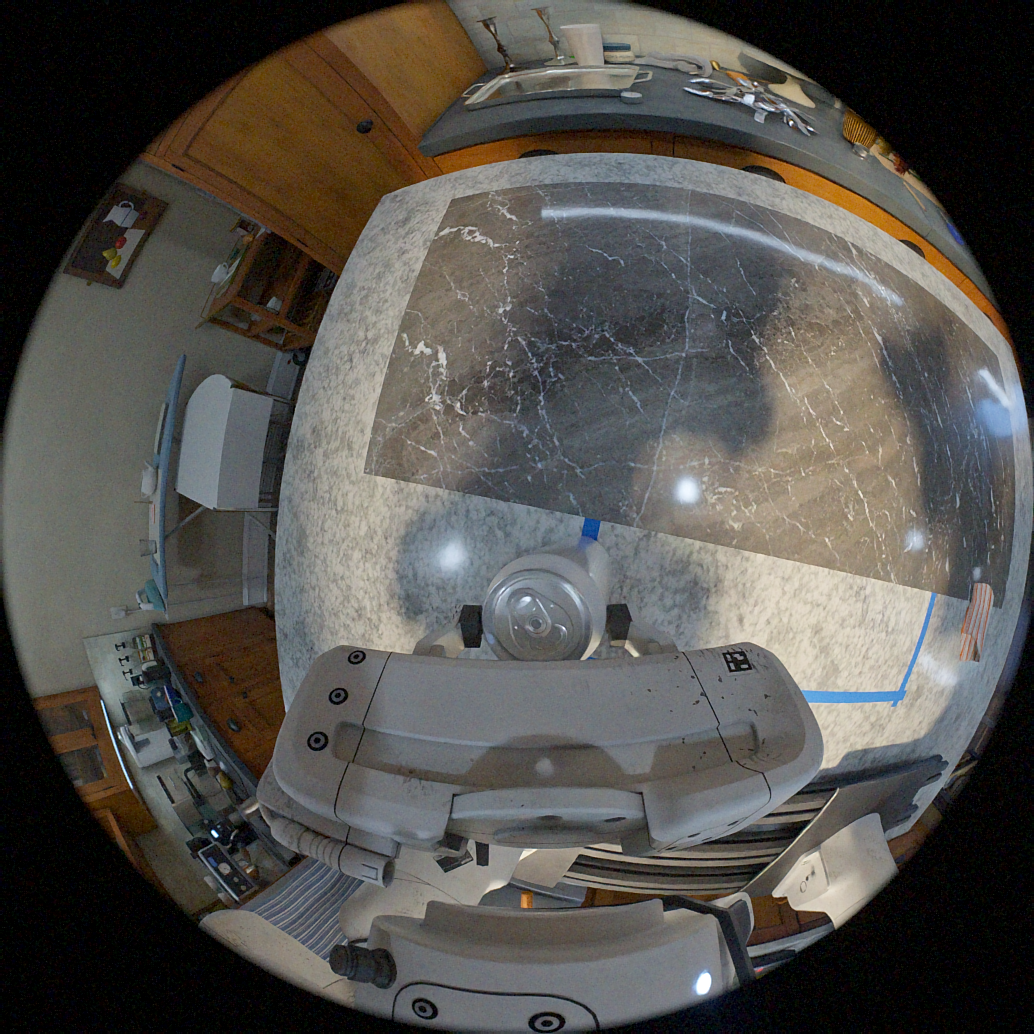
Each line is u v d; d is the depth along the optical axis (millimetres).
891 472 193
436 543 352
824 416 224
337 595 404
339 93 159
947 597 145
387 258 392
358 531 389
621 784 69
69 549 436
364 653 117
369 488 383
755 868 192
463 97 295
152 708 755
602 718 90
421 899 133
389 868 52
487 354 334
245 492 799
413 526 362
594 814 54
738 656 104
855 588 211
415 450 360
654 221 270
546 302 313
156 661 812
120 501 750
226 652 1146
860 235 160
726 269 249
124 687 656
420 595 360
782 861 156
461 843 70
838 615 218
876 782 126
